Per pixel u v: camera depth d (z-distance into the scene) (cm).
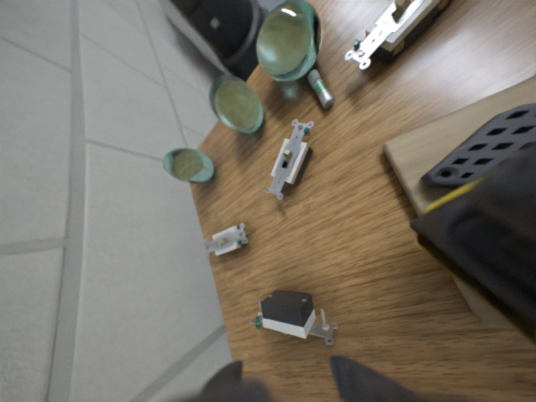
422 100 14.6
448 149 12.3
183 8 95.3
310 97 20.8
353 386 5.8
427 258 13.4
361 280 15.7
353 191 16.8
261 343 21.4
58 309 19.9
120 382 20.2
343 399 6.4
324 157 19.0
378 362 14.6
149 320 24.5
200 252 36.0
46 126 29.4
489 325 10.7
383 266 14.9
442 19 14.6
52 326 19.0
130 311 23.6
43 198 24.0
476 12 13.5
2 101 27.4
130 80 52.9
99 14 62.0
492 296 6.4
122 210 29.8
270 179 23.3
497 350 11.4
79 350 19.4
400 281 14.2
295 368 18.6
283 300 17.4
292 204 20.8
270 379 20.2
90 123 35.2
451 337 12.4
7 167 23.5
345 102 18.3
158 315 25.5
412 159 13.3
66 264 22.1
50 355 18.1
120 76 50.6
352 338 15.8
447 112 13.6
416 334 13.4
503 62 12.4
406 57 15.6
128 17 78.3
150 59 71.0
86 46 47.6
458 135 12.1
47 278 20.5
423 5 13.4
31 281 19.7
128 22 75.6
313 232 18.8
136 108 47.5
